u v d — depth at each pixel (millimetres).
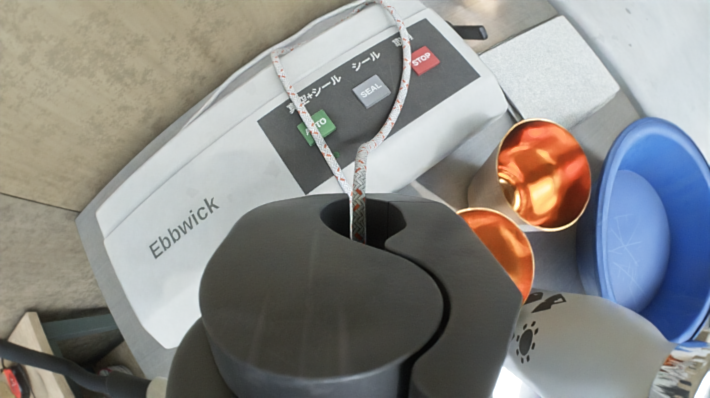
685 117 329
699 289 232
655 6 361
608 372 111
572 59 326
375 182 272
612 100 337
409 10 289
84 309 588
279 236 85
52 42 161
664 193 302
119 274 260
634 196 314
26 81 164
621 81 357
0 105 153
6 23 110
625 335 115
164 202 268
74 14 159
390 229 116
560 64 326
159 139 352
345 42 286
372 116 269
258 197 264
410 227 89
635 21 355
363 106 271
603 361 116
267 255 75
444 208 105
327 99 273
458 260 71
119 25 203
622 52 347
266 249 78
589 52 328
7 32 116
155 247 262
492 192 232
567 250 315
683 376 67
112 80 245
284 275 67
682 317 232
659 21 356
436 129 272
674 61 343
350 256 74
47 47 160
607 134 330
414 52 273
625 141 242
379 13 290
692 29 354
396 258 73
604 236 232
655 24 354
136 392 62
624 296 298
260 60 360
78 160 286
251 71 358
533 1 361
